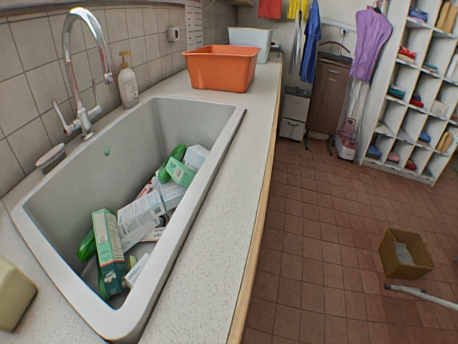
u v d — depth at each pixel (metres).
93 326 0.140
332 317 0.842
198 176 0.324
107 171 0.491
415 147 1.718
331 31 1.677
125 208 0.513
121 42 0.592
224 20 1.625
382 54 1.460
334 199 1.538
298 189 1.648
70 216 0.372
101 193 0.475
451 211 1.267
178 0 0.842
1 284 0.115
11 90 0.269
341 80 1.733
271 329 0.841
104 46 0.305
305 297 0.953
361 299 0.881
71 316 0.152
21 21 0.253
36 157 0.360
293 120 2.185
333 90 1.822
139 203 0.520
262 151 0.413
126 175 0.577
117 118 0.526
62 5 0.342
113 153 0.507
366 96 1.698
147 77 0.793
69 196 0.366
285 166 1.904
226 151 0.413
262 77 0.942
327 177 1.773
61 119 0.379
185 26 1.008
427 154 1.489
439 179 1.690
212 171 0.335
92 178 0.437
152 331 0.160
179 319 0.173
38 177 0.335
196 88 0.765
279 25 1.865
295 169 1.867
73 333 0.140
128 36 0.618
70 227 0.372
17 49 0.262
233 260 0.228
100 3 0.459
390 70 1.322
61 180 0.341
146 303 0.168
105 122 0.550
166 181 0.588
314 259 1.135
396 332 0.689
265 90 0.761
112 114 0.599
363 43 1.426
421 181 1.654
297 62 1.525
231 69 0.669
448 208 1.304
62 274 0.173
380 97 1.518
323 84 1.838
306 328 0.823
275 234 1.306
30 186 0.309
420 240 0.922
